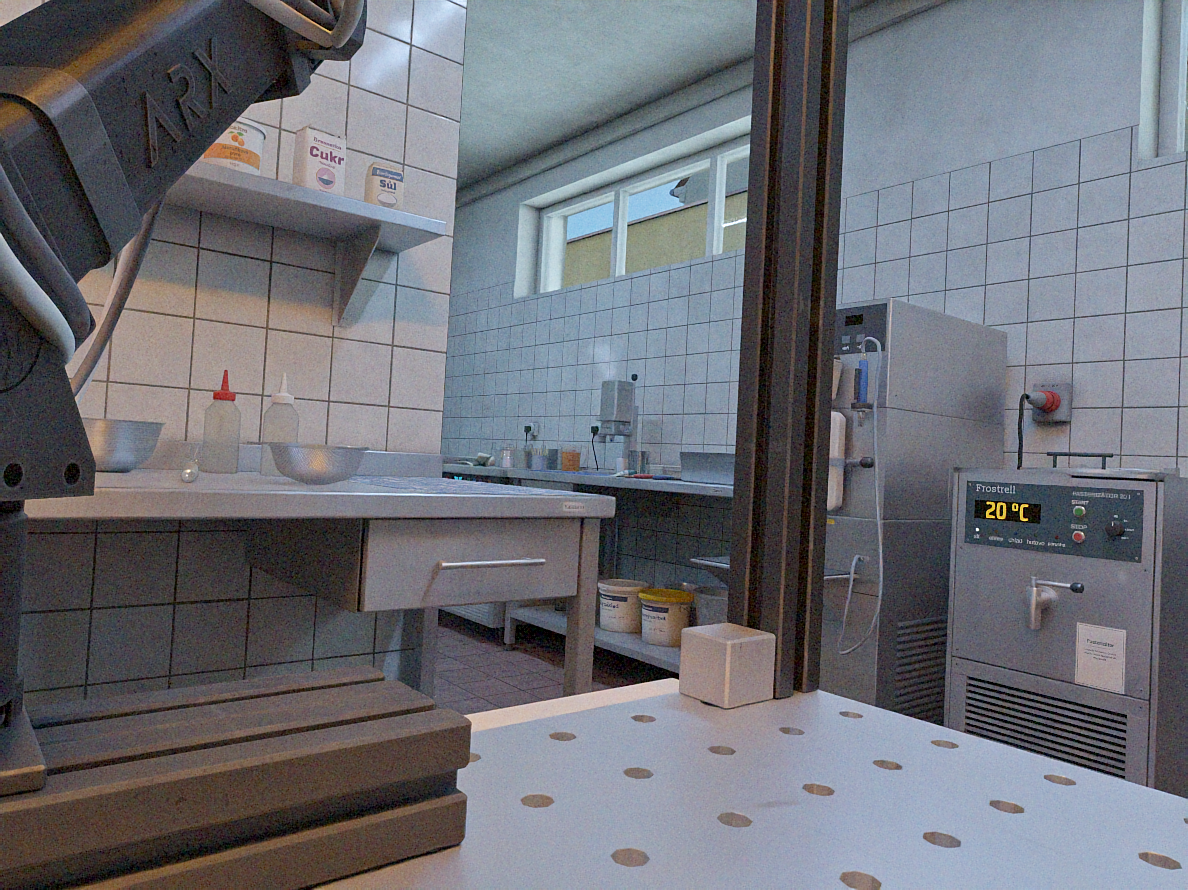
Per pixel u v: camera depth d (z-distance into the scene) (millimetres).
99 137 234
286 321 1847
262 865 224
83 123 227
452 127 2103
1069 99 2764
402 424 2025
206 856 217
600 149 4775
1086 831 301
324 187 1738
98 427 1369
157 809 207
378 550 1272
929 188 3136
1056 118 2793
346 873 239
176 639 1712
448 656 3803
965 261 3007
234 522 1782
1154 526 1884
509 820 284
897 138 3263
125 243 250
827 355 476
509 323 5425
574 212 5562
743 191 8001
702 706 431
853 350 2439
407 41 2023
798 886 250
